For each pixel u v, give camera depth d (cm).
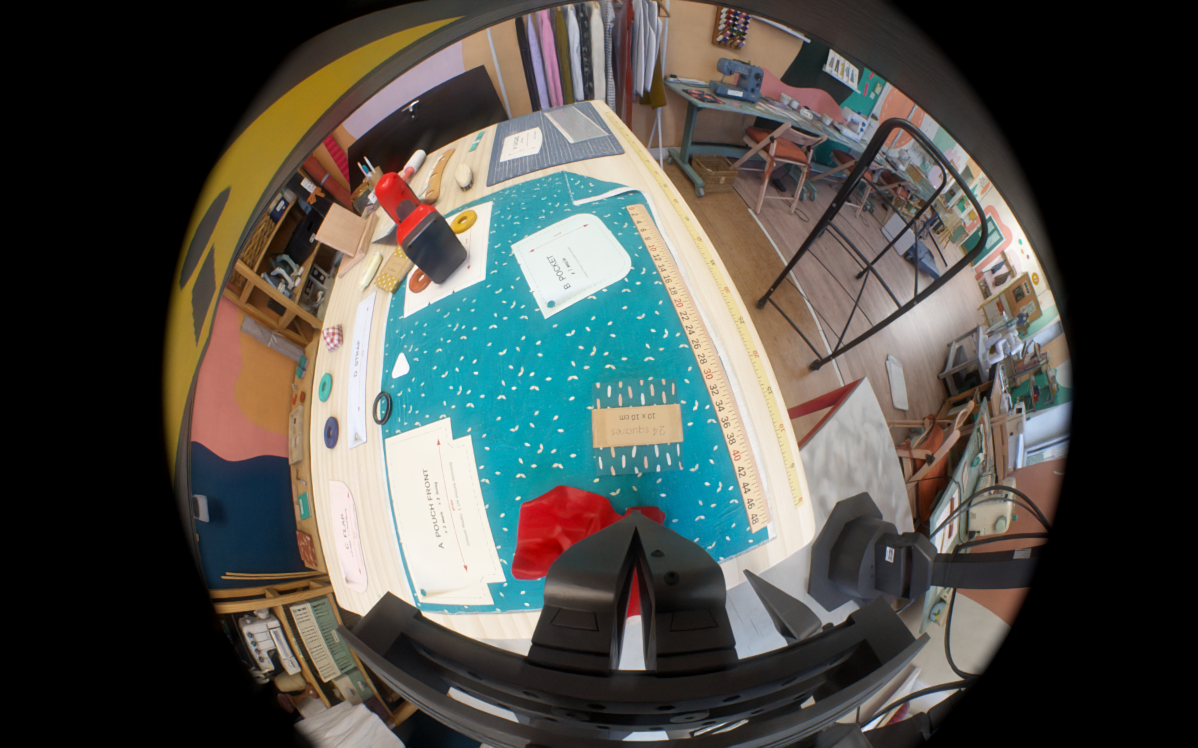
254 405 42.8
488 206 40.9
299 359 79.2
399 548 25.1
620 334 32.9
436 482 27.8
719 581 5.4
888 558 18.3
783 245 152.4
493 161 46.1
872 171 121.9
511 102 102.7
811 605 26.7
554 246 36.9
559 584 5.6
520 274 35.8
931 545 12.3
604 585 5.6
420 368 32.1
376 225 43.9
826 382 125.2
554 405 30.6
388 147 64.0
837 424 34.8
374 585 22.7
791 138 100.7
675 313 33.7
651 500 27.7
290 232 60.7
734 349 32.4
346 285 38.6
